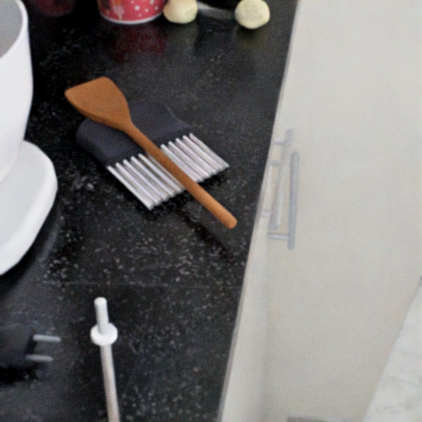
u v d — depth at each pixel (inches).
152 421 26.29
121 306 29.64
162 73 39.84
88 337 28.67
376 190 53.86
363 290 58.66
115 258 31.29
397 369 32.00
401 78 49.25
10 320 29.24
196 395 26.96
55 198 33.68
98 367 27.78
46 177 32.72
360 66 49.19
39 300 29.88
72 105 36.72
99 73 39.90
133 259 31.25
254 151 35.64
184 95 38.56
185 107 37.91
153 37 42.09
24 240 30.66
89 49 41.38
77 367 27.79
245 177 34.46
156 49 41.31
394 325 60.06
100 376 27.52
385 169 52.89
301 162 53.48
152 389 27.14
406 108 50.30
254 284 49.02
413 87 49.47
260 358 58.06
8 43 31.57
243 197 33.60
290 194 52.07
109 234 32.20
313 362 63.27
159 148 35.25
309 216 55.76
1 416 26.48
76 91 37.08
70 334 28.77
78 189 34.05
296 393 65.41
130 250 31.58
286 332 61.93
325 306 59.98
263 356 60.53
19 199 31.79
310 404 65.89
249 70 39.93
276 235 54.13
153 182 33.71
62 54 41.09
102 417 26.41
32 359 27.47
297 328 61.55
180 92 38.73
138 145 34.94
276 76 39.55
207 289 30.15
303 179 54.18
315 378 64.19
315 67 49.64
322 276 58.47
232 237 32.01
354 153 52.56
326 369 63.49
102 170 34.87
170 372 27.60
